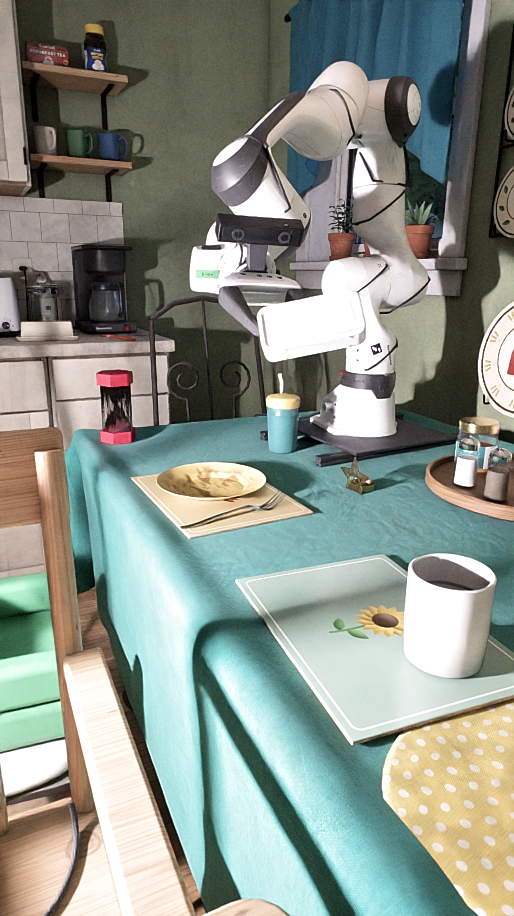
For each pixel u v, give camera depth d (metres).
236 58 2.455
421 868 0.391
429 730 0.516
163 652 0.806
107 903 0.522
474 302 1.632
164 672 0.805
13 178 1.954
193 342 2.705
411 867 0.390
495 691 0.559
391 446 1.282
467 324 1.664
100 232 2.410
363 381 1.330
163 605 0.775
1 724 0.845
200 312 2.681
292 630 0.654
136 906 0.349
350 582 0.759
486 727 0.522
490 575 0.581
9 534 1.975
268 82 2.532
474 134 1.553
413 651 0.588
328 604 0.707
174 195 2.498
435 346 1.790
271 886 0.514
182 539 0.881
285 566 0.809
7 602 1.061
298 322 0.732
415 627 0.579
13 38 1.853
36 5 2.126
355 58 1.847
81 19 2.194
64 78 2.098
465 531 0.928
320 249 2.388
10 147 1.927
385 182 1.222
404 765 0.478
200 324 2.696
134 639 0.991
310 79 2.043
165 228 2.519
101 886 0.536
